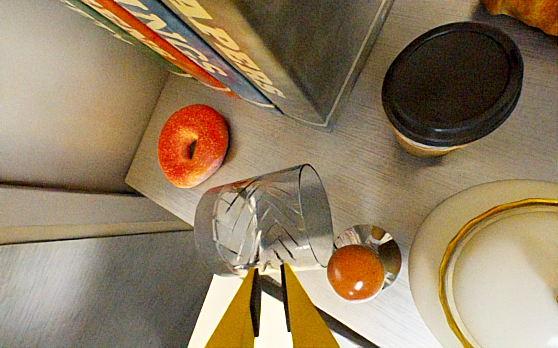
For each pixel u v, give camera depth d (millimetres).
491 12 219
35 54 242
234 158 305
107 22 221
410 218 236
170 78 351
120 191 372
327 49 184
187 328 709
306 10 145
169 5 125
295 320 88
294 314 91
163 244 493
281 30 134
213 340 83
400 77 149
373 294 163
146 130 357
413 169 239
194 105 304
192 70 252
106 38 283
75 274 369
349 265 163
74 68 271
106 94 306
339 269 166
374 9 224
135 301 494
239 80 214
